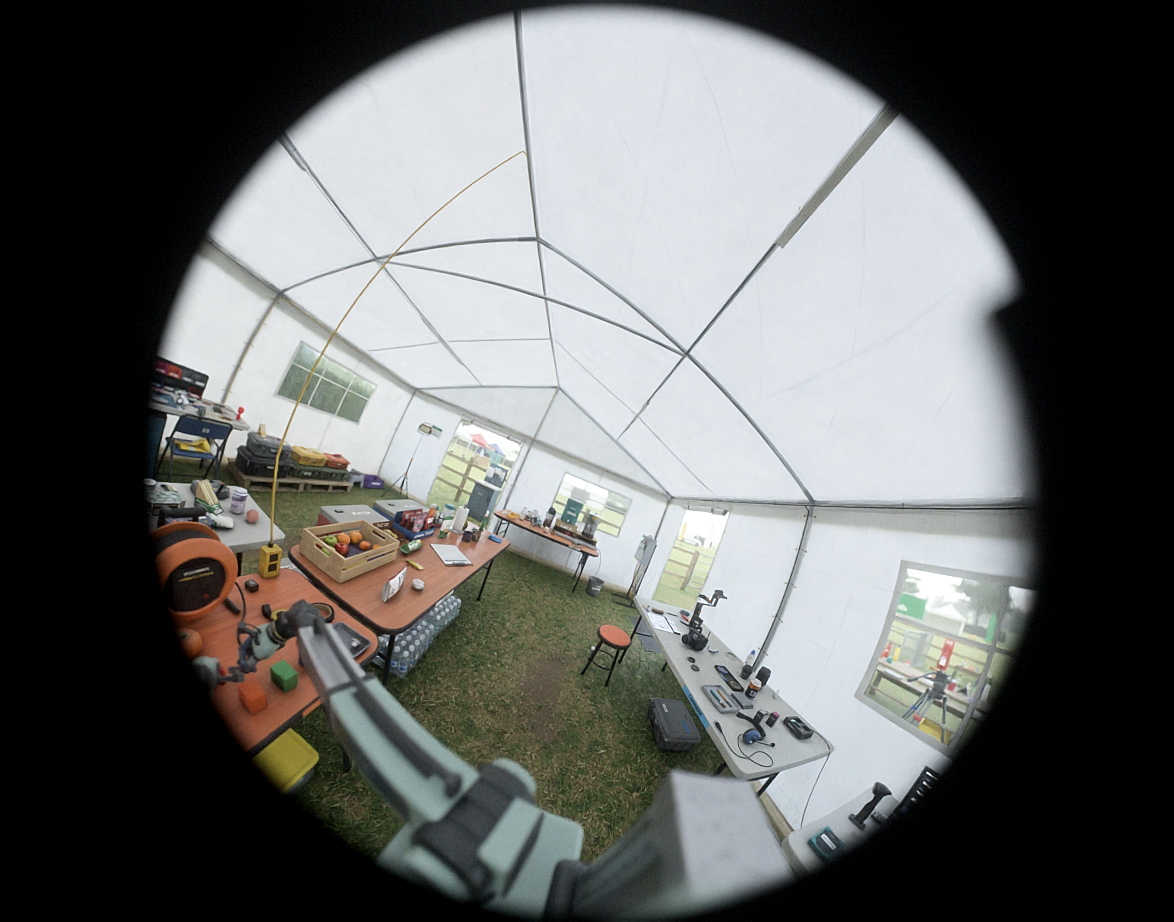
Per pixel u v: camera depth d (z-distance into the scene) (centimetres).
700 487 316.3
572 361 308.4
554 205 112.9
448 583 111.5
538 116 58.9
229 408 90.8
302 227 69.8
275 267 84.1
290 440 181.8
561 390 440.8
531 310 236.8
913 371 50.6
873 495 102.4
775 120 26.5
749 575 185.1
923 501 71.8
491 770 16.4
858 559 98.7
